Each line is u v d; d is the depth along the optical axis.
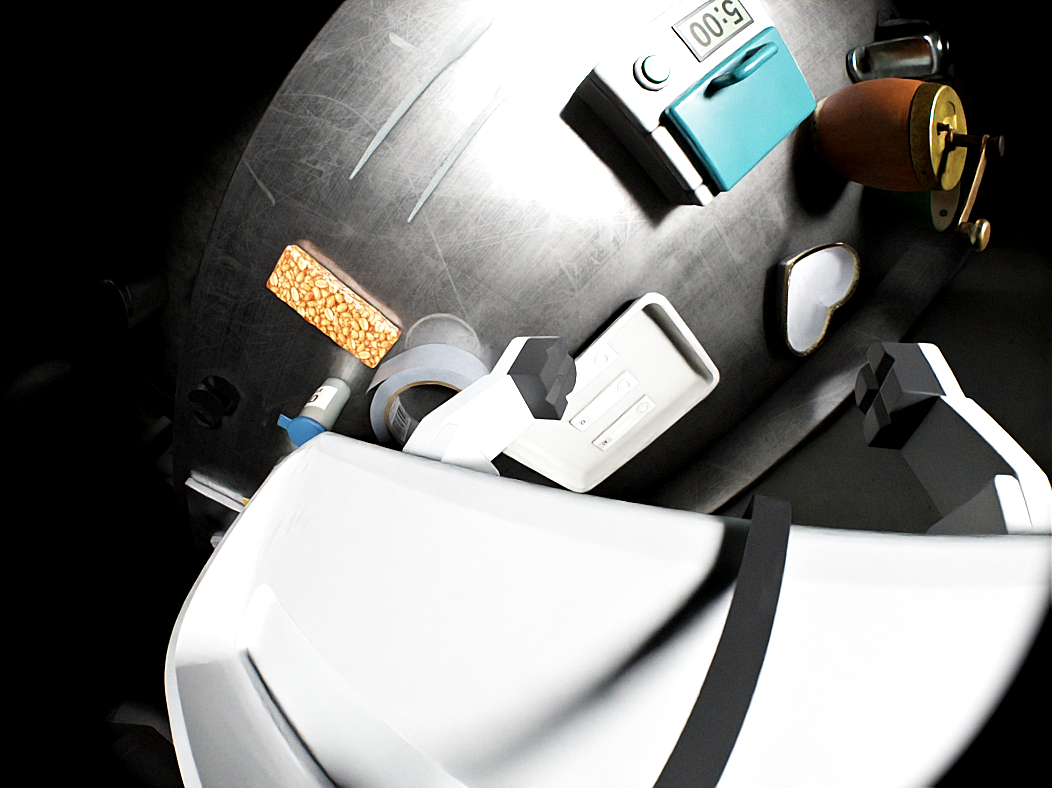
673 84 0.137
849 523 0.229
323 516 0.054
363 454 0.064
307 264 0.203
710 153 0.154
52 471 0.512
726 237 0.245
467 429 0.078
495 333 0.274
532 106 0.176
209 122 0.573
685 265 0.258
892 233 0.244
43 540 0.377
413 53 0.142
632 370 0.309
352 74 0.142
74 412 0.606
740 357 0.322
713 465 0.381
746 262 0.260
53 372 0.469
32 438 0.385
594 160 0.203
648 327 0.285
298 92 0.140
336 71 0.138
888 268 0.272
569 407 0.324
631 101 0.144
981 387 0.155
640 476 0.410
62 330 0.604
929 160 0.097
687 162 0.167
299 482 0.065
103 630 0.411
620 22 0.140
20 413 0.327
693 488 0.387
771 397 0.359
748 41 0.111
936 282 0.214
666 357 0.306
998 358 0.142
